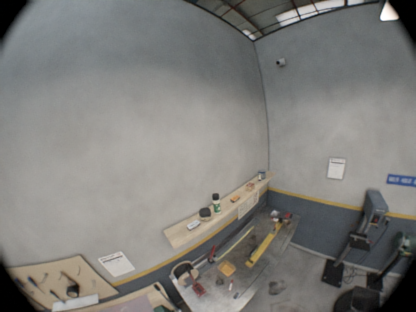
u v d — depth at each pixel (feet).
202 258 3.625
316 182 4.330
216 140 3.694
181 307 2.899
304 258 4.242
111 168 1.977
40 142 0.991
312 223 4.484
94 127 1.713
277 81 4.904
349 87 2.453
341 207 3.288
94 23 1.155
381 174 1.825
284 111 5.072
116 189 2.041
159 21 2.097
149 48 2.139
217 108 3.634
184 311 2.699
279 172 5.922
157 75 2.392
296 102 4.487
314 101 3.820
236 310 1.648
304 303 1.892
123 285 1.815
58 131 1.239
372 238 1.688
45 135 1.057
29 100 0.709
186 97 2.937
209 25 3.142
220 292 2.319
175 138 2.850
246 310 2.523
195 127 3.186
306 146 4.554
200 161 3.368
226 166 4.070
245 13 7.649
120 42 1.690
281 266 4.357
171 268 2.871
